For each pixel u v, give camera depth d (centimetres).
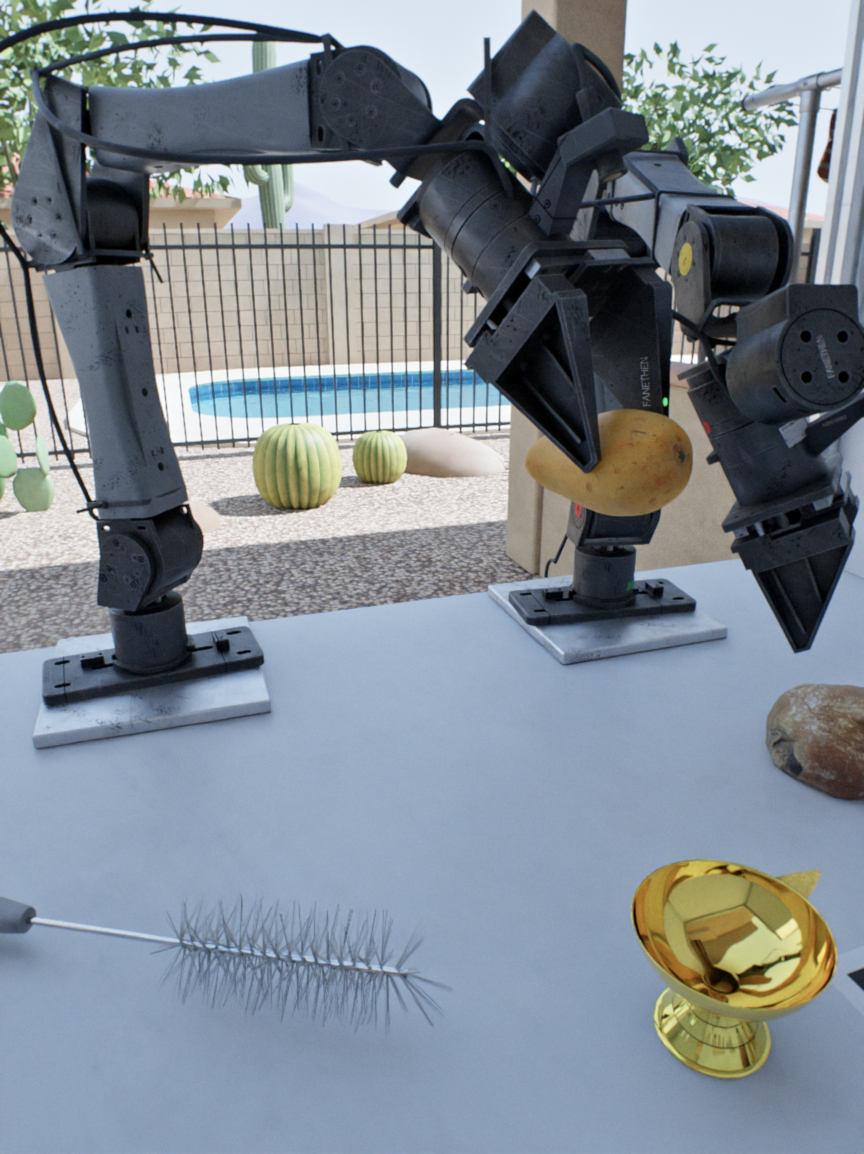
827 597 50.5
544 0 251.8
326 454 405.9
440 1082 34.6
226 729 63.1
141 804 53.9
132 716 62.6
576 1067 35.2
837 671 71.5
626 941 42.2
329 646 77.5
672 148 67.6
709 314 49.1
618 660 74.1
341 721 64.2
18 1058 35.5
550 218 43.8
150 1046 36.3
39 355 59.0
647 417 44.0
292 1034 37.0
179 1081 34.6
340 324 1117.3
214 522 382.6
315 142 47.7
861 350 42.9
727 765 57.7
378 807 53.5
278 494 410.1
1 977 39.9
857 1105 33.0
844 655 74.5
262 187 1360.7
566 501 286.1
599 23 252.4
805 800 53.6
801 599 52.6
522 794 54.8
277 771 57.6
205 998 38.9
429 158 47.7
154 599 66.6
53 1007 38.2
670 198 55.8
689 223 50.9
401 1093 34.1
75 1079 34.6
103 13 39.3
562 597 83.1
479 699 67.4
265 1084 34.5
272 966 40.8
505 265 44.7
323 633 80.4
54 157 52.4
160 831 51.2
